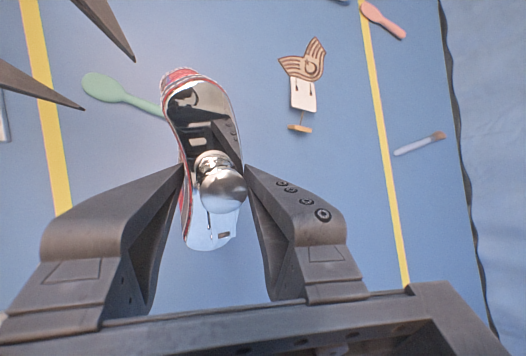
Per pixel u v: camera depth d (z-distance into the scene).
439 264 0.512
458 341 0.061
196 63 0.366
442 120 0.536
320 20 0.443
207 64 0.371
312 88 0.418
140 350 0.050
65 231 0.062
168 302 0.338
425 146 0.516
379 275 0.460
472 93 0.520
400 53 0.504
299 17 0.429
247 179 0.138
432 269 0.505
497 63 0.473
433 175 0.519
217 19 0.379
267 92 0.402
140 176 0.333
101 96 0.316
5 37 0.293
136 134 0.334
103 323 0.056
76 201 0.308
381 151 0.476
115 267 0.063
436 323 0.064
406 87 0.506
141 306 0.085
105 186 0.319
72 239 0.062
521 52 0.441
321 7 0.445
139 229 0.077
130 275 0.073
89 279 0.060
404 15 0.513
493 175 0.507
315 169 0.425
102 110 0.322
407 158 0.497
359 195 0.453
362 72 0.469
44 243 0.061
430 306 0.067
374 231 0.461
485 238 0.538
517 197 0.479
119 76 0.330
